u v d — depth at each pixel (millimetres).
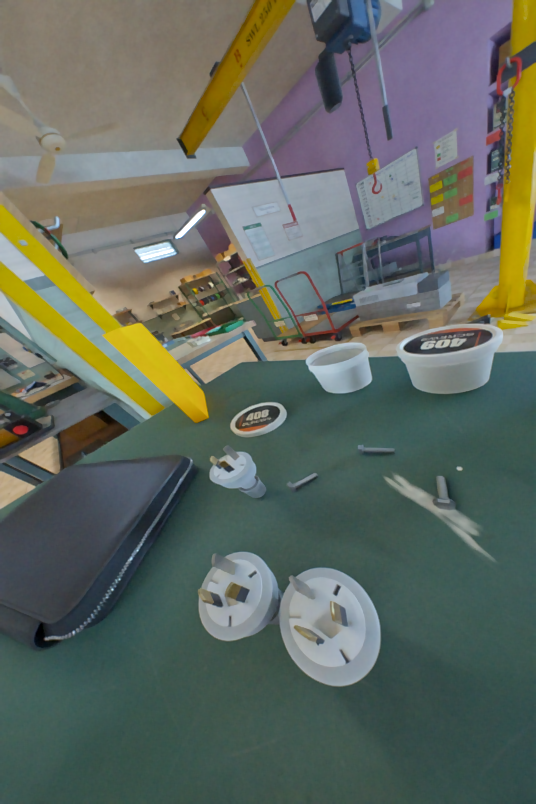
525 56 1089
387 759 91
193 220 4311
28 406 1119
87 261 4730
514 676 97
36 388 1821
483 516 148
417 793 84
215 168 3817
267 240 2891
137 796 105
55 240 505
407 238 3341
